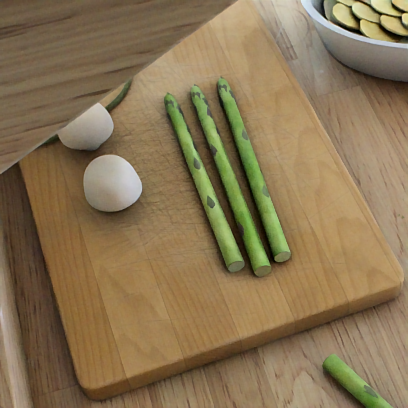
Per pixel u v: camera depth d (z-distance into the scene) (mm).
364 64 717
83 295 596
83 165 663
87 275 605
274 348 592
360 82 732
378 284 592
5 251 637
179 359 567
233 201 623
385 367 581
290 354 589
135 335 577
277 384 577
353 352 588
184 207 636
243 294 592
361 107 716
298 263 604
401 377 576
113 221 631
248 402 570
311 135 671
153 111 692
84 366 565
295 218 627
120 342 574
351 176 675
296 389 574
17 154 204
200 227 625
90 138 641
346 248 610
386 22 708
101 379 559
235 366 586
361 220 623
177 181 650
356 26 713
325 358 586
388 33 710
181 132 663
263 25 745
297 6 790
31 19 173
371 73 727
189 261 609
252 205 635
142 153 667
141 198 642
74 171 660
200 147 669
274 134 673
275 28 774
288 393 573
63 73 188
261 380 579
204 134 676
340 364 568
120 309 589
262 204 620
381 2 725
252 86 704
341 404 567
